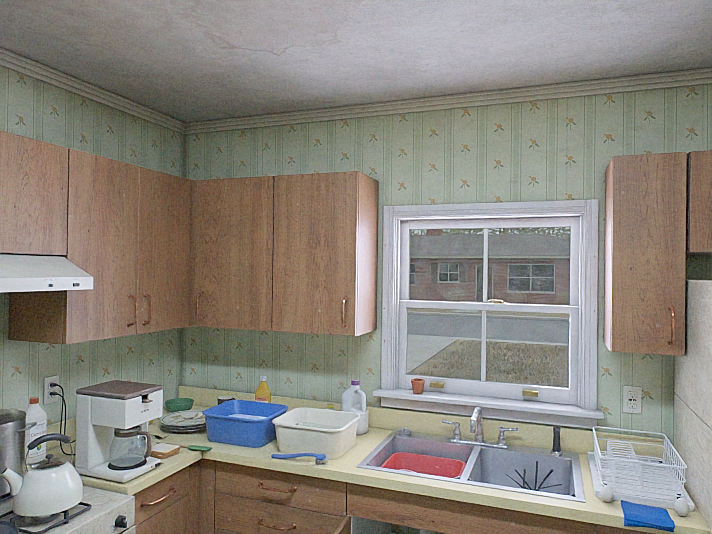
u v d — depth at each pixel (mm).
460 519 1943
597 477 2014
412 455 2408
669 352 1946
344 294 2406
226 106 2748
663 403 2224
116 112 2634
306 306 2473
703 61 2087
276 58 2114
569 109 2368
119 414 1923
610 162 2094
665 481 1984
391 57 2089
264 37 1924
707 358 1684
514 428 2358
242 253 2600
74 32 1904
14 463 1806
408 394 2547
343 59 2115
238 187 2613
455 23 1796
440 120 2575
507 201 2459
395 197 2652
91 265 2115
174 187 2573
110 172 2201
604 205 2313
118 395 1927
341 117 2748
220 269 2645
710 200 1905
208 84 2424
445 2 1657
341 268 2413
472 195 2516
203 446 2307
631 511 1739
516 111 2449
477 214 2497
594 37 1888
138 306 2358
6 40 1980
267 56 2096
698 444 1776
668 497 1842
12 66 2114
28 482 1645
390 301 2646
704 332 1720
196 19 1792
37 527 1639
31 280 1721
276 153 2895
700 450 1752
